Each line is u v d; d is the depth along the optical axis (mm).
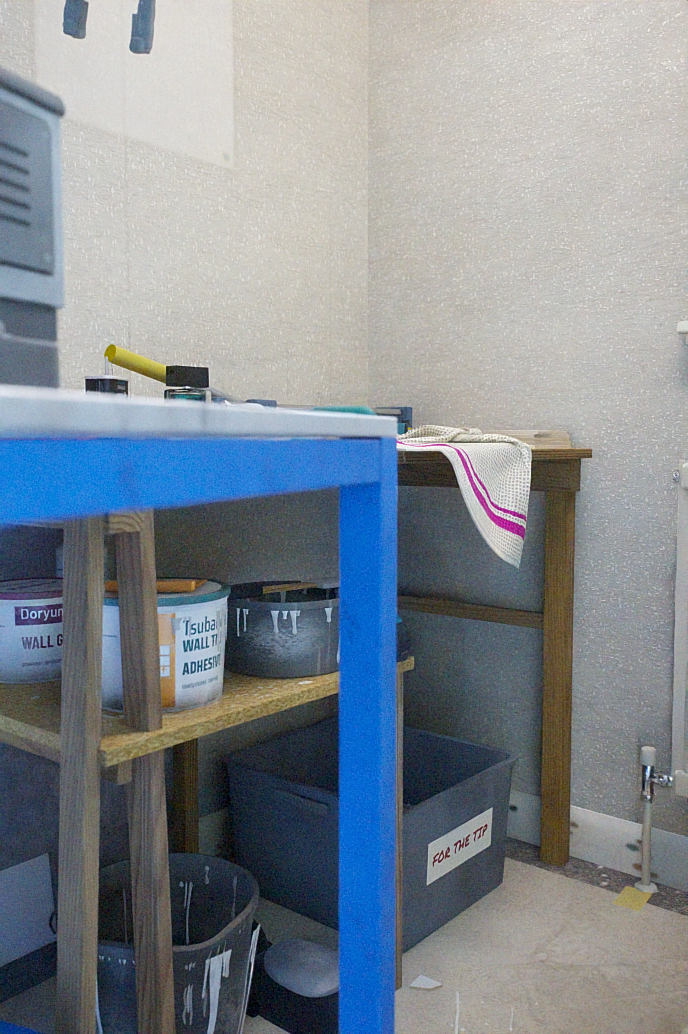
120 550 1015
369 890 780
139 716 1021
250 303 1835
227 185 1774
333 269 2019
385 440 755
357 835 781
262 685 1208
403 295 2050
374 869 777
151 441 452
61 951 983
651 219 1695
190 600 1076
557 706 1786
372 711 768
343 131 2023
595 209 1760
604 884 1735
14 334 614
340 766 782
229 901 1303
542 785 1816
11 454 364
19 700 1139
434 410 2016
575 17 1765
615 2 1716
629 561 1757
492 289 1909
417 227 2017
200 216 1727
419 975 1437
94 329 1562
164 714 1080
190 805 1668
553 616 1780
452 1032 1301
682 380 1675
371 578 760
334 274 2023
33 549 1494
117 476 427
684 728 1651
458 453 1330
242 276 1815
